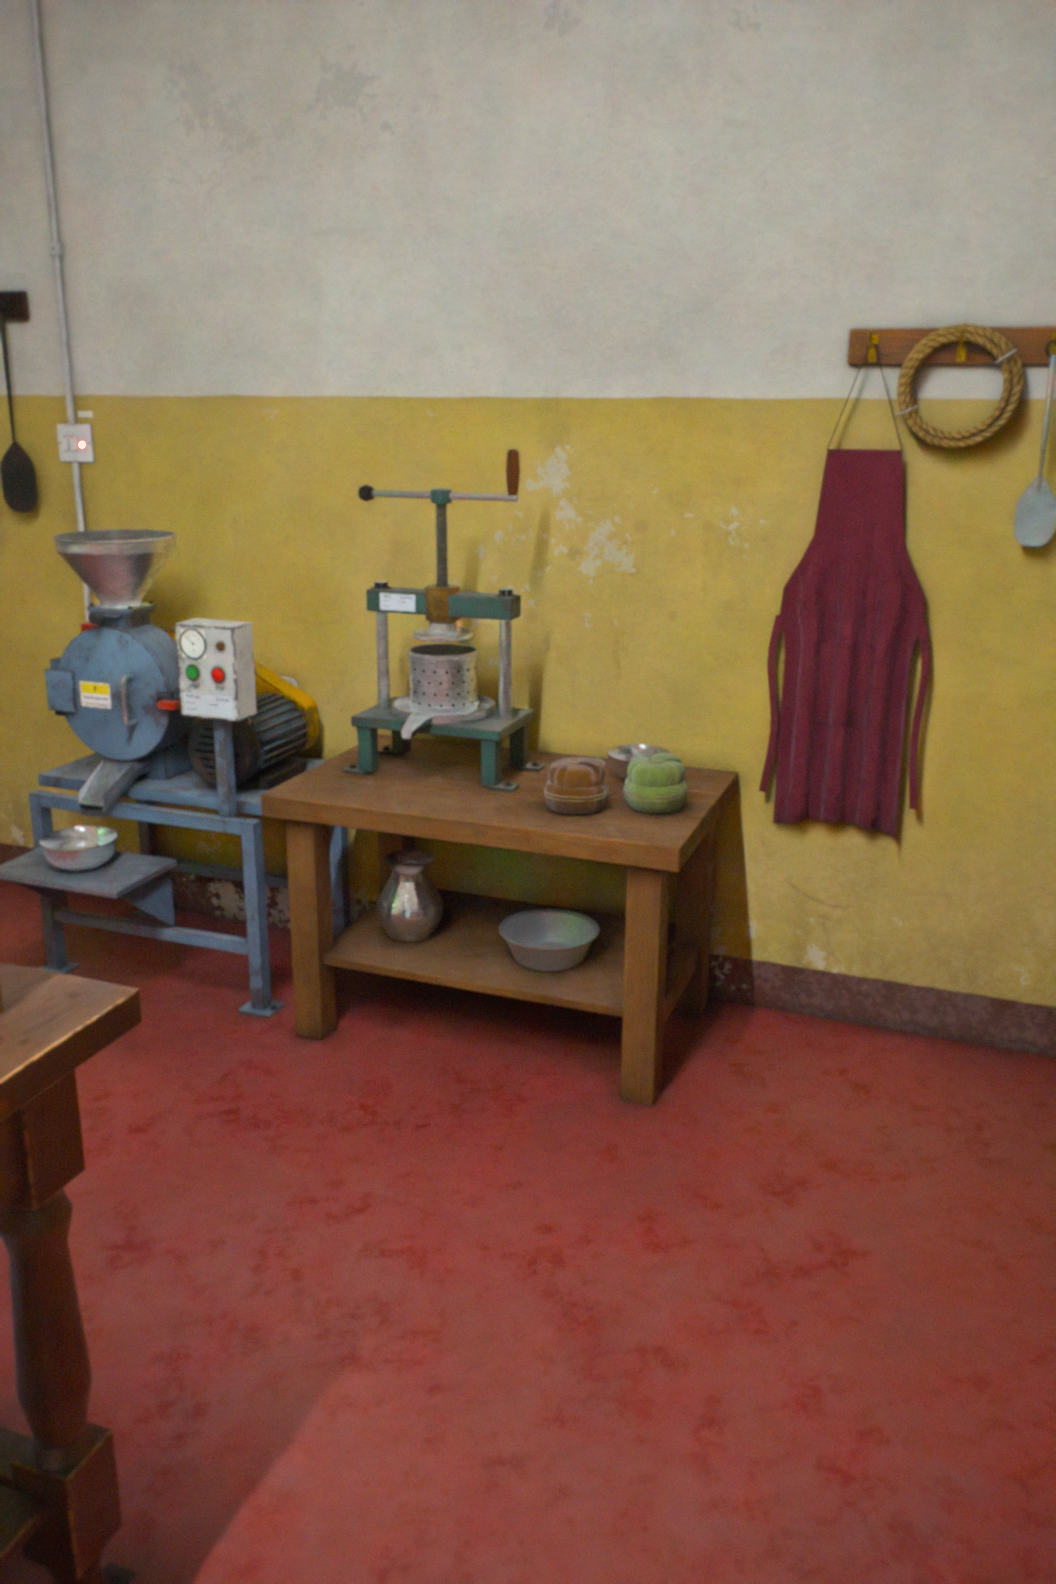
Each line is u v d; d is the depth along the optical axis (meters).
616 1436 1.788
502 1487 1.704
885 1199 2.322
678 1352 1.947
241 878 3.442
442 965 2.803
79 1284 2.090
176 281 3.106
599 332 2.772
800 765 2.816
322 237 2.943
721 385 2.709
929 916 2.847
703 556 2.819
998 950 2.812
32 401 3.348
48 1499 1.412
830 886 2.912
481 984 2.716
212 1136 2.510
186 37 2.935
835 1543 1.623
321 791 2.755
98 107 3.060
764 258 2.613
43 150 3.122
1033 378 2.494
